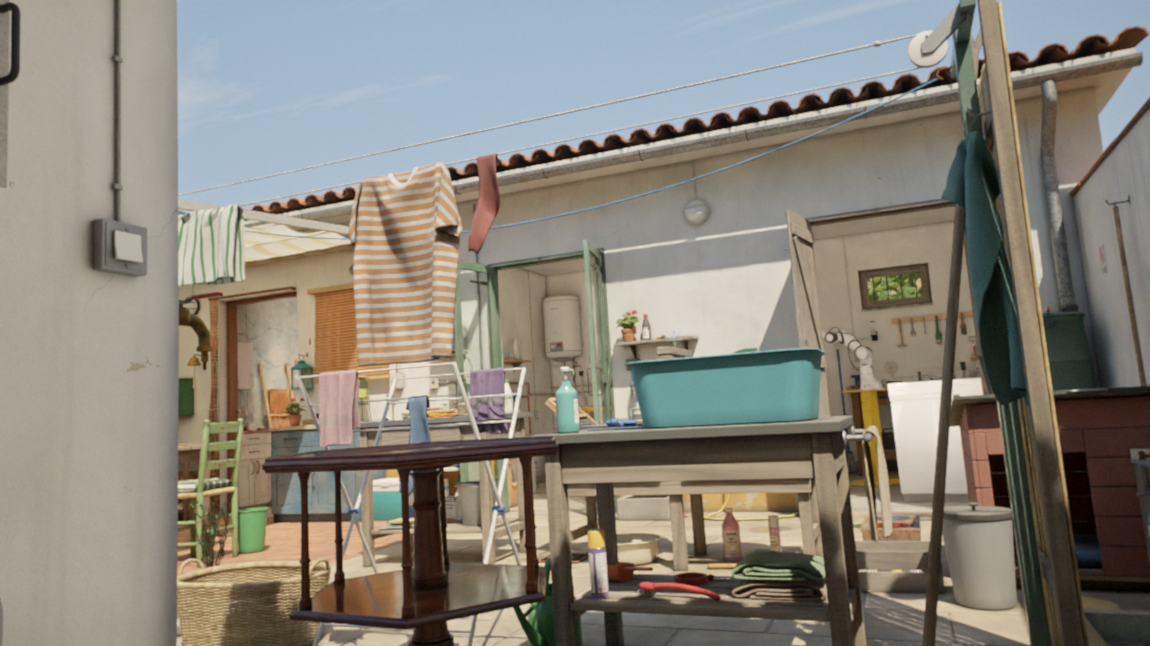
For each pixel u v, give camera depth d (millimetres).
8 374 1137
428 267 2691
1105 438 3136
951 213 7997
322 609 1715
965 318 8233
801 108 5727
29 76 1212
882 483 2145
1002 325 2049
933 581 2449
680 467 2273
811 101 5789
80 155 1272
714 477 2233
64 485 1194
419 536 1870
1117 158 4173
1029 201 5353
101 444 1253
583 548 4720
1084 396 3161
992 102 1947
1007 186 1918
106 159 1313
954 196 2095
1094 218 4765
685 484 3919
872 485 2333
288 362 9401
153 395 1347
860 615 2424
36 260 1190
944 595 3172
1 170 1047
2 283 1143
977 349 5317
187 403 8015
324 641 3044
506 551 4784
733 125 6029
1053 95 4975
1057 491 1823
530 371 9444
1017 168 1914
